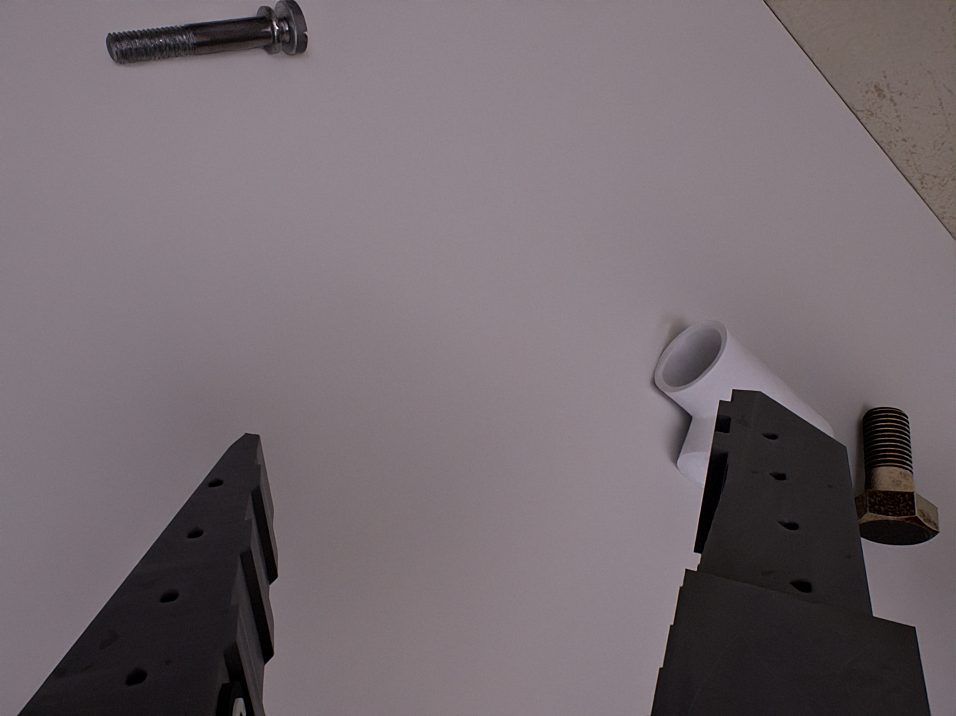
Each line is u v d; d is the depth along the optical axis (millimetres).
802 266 355
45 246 183
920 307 407
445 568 223
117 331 187
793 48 390
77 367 181
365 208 233
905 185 426
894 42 373
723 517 83
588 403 266
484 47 274
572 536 250
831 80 402
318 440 209
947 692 347
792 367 335
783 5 382
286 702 191
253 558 84
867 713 51
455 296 244
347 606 204
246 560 83
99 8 201
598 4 313
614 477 266
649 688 255
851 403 354
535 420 252
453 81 263
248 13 225
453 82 262
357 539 210
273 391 205
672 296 302
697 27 348
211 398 196
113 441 182
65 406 178
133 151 198
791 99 379
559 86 291
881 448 333
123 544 179
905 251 410
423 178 247
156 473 185
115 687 66
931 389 395
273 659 191
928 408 390
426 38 260
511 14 285
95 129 194
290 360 210
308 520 203
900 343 388
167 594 77
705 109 339
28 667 164
